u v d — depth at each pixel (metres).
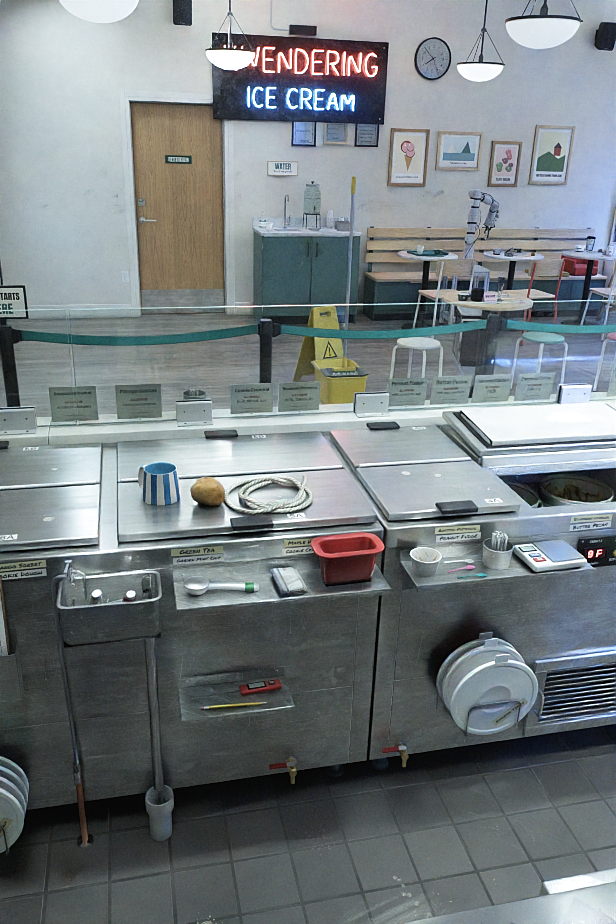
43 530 1.875
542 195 8.665
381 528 1.993
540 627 2.238
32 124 7.312
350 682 2.162
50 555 1.821
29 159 7.418
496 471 2.396
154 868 2.060
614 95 8.412
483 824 2.223
